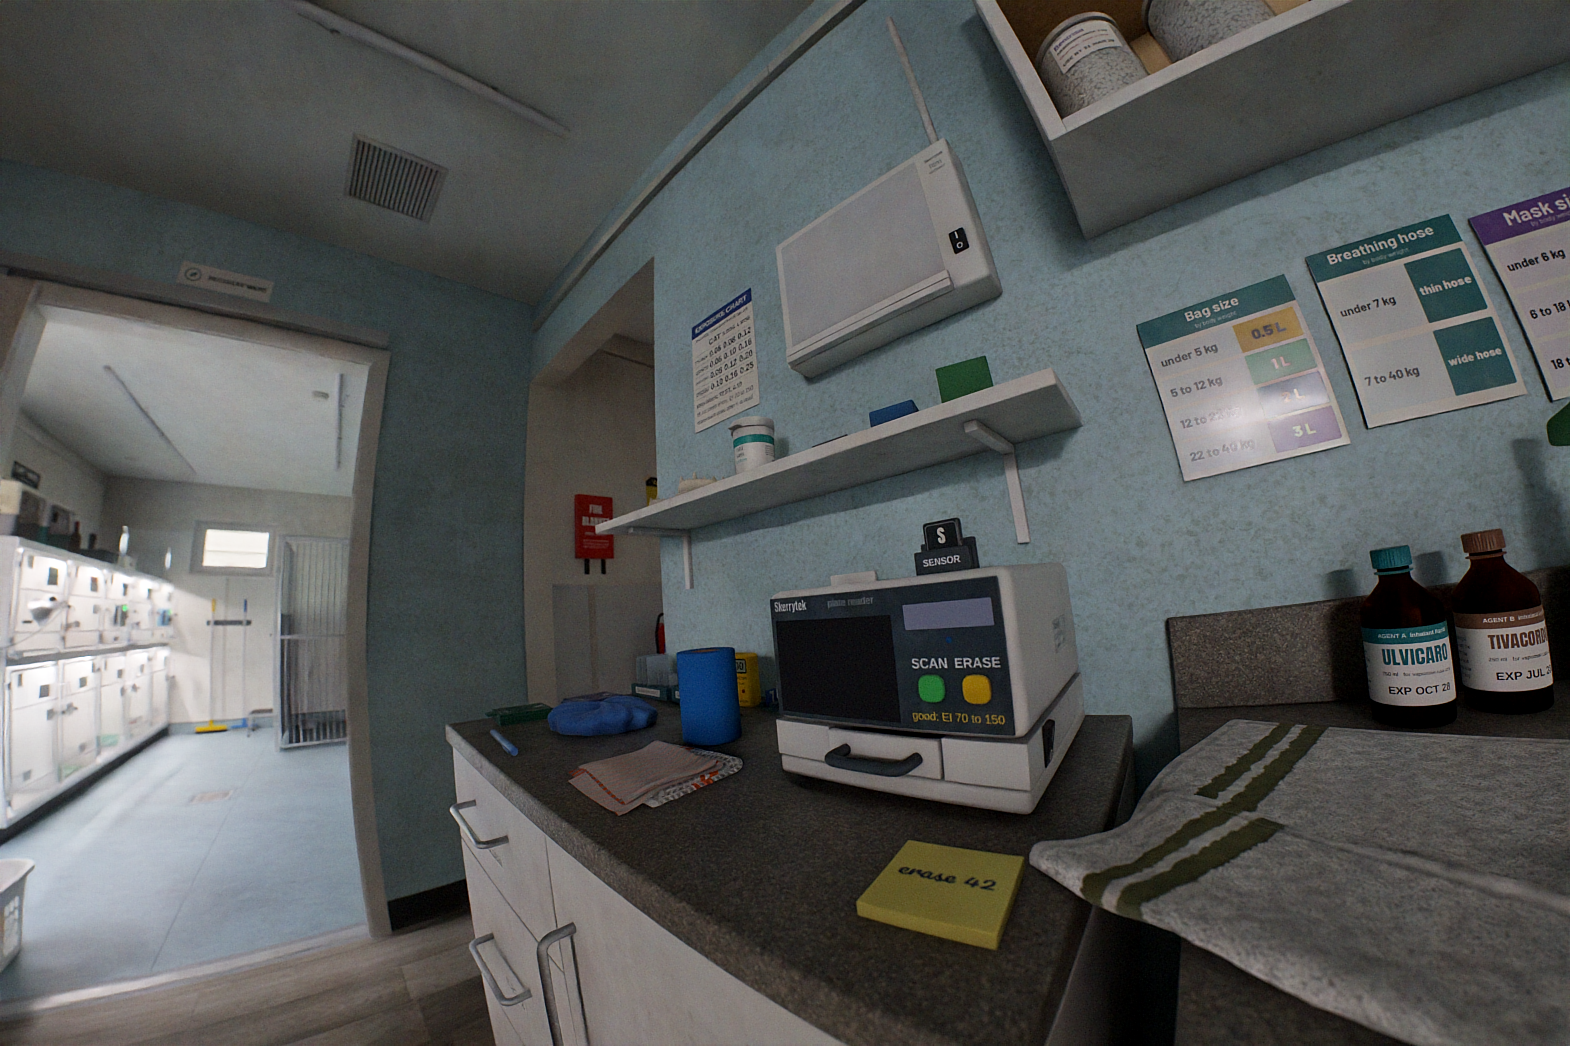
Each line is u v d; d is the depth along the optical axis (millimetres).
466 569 1666
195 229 1089
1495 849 108
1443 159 267
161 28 605
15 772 1159
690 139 1253
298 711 3859
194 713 3168
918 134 725
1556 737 149
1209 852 185
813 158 897
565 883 376
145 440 2513
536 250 1719
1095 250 533
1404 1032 67
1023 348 597
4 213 664
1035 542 572
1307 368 372
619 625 2100
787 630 449
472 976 1026
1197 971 127
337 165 1143
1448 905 96
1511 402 245
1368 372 332
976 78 651
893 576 710
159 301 1002
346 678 1295
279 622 3122
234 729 3367
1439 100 255
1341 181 339
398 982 954
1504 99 216
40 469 1982
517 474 1886
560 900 384
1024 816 302
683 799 406
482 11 849
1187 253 457
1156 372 479
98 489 2778
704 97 1192
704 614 1007
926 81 717
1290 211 378
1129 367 504
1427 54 221
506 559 1789
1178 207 462
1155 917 155
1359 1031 78
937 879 234
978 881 225
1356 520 340
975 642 327
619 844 320
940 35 698
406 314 1631
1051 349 571
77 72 583
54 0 432
